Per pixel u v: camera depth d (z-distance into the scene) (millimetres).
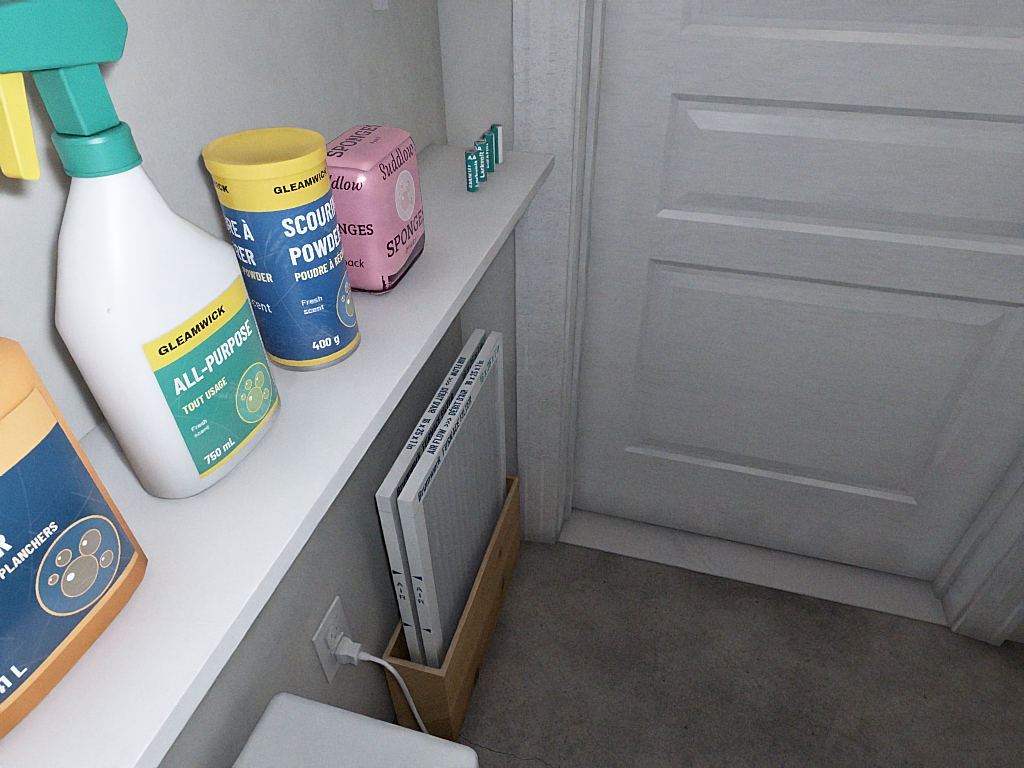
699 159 1027
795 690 1259
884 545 1411
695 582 1453
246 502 402
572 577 1465
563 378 1238
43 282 405
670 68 958
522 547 1531
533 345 1188
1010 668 1293
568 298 1127
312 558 806
